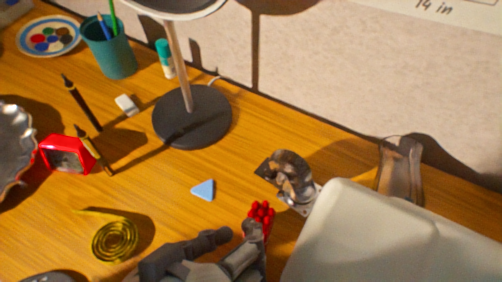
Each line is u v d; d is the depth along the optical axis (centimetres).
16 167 60.9
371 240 26.9
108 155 64.0
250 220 37.3
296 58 61.6
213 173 61.9
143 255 54.6
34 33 79.3
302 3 52.8
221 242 37.9
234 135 66.2
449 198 59.5
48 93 71.6
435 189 60.3
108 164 59.1
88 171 60.5
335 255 26.3
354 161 63.2
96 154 55.4
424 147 63.1
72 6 85.6
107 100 70.7
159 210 58.3
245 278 30.5
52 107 69.7
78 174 60.9
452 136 58.3
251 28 61.6
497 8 41.4
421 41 48.5
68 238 56.1
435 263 26.4
